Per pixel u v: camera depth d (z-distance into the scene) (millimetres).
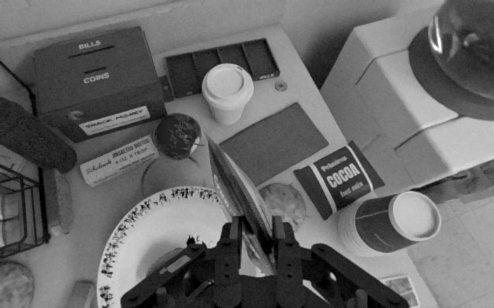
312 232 470
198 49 615
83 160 508
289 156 516
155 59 601
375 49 560
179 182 498
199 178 502
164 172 504
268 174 503
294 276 141
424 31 569
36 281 430
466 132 492
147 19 524
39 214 468
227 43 624
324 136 534
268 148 522
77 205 476
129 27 526
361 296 133
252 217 220
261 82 586
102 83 445
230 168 239
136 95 451
